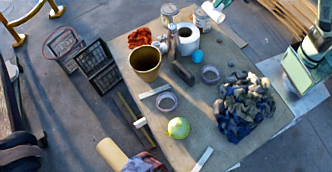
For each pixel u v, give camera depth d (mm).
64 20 2526
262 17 2201
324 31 686
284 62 1040
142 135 1650
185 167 840
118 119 1783
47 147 1709
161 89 1008
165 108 977
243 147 849
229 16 2238
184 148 880
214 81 979
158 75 1065
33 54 2303
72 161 1633
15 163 705
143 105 996
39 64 2204
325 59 879
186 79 987
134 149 1646
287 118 881
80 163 1621
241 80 1002
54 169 1605
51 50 2052
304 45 869
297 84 980
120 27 2308
